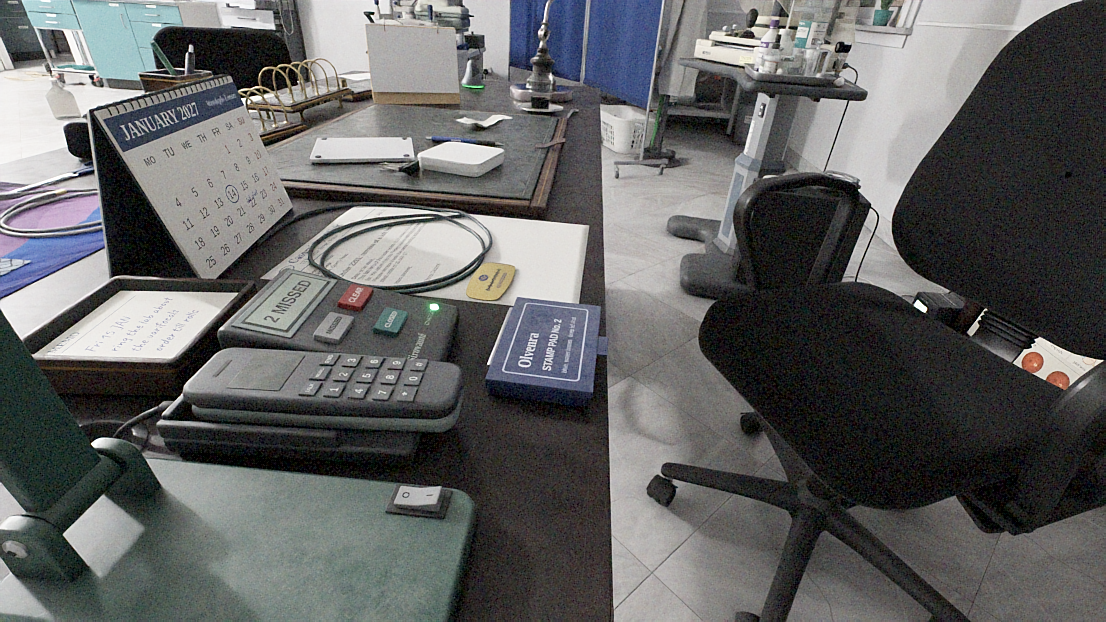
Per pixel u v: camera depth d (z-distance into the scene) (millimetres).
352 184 671
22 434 200
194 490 255
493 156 755
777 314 958
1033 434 705
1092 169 758
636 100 3381
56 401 213
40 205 588
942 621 903
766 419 821
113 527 235
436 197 651
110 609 205
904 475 649
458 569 228
